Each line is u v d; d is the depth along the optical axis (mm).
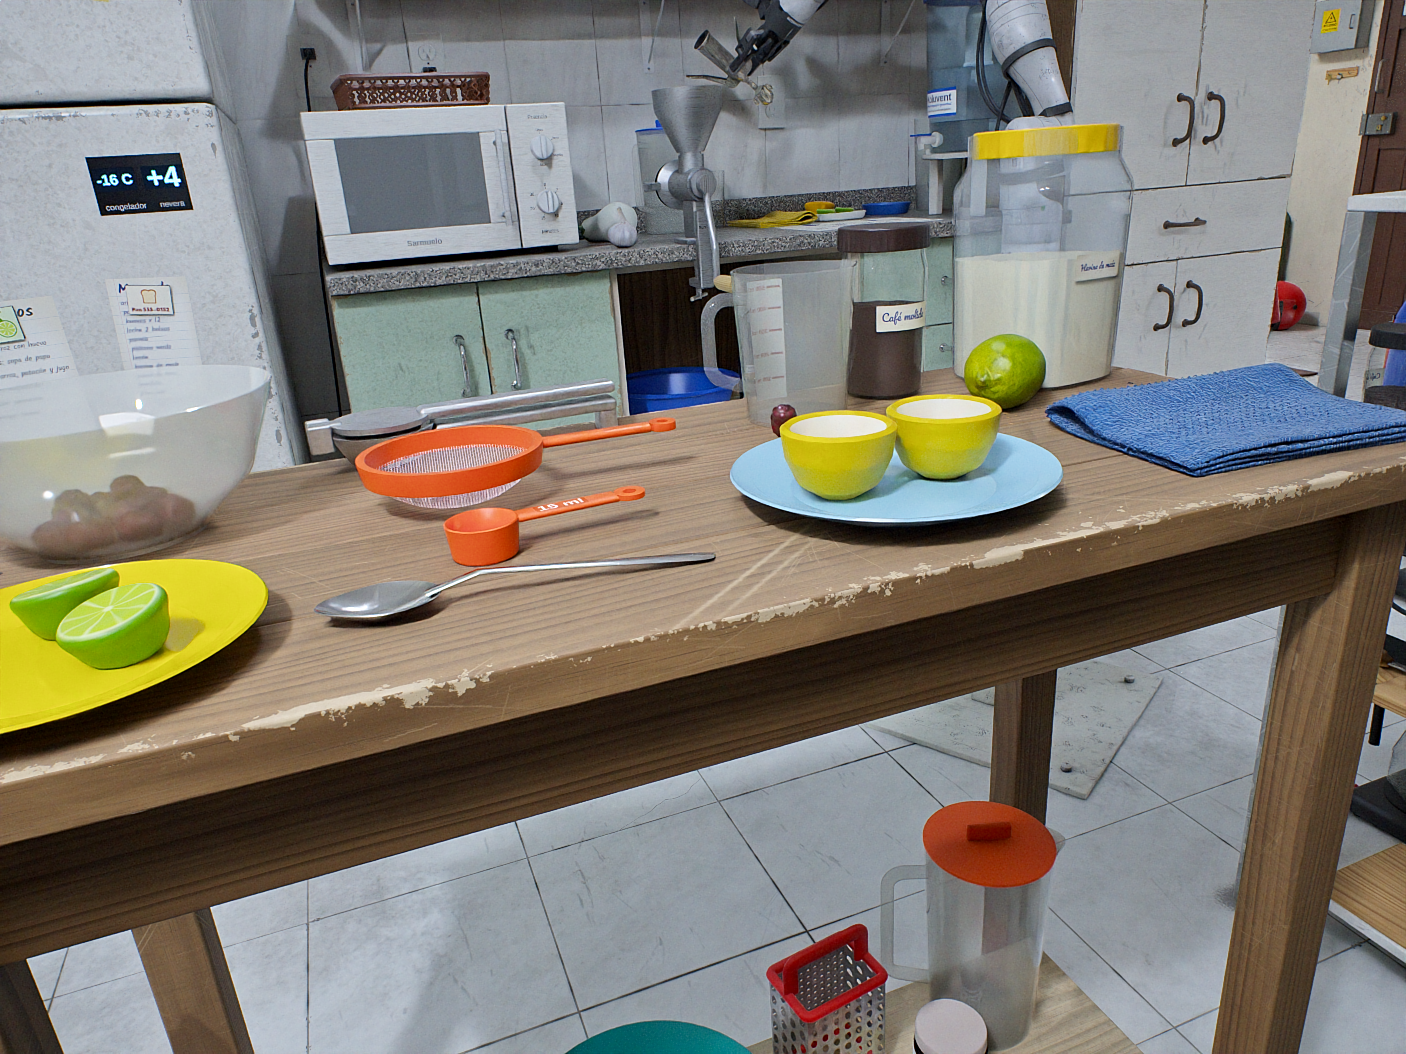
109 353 1364
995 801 1066
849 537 513
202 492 668
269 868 425
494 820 459
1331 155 5073
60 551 553
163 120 1303
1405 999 1186
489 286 1732
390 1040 1221
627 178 2215
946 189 2523
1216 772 1632
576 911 1415
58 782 348
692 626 426
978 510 492
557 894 1452
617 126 2171
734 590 458
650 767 483
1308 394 674
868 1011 954
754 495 531
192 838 408
